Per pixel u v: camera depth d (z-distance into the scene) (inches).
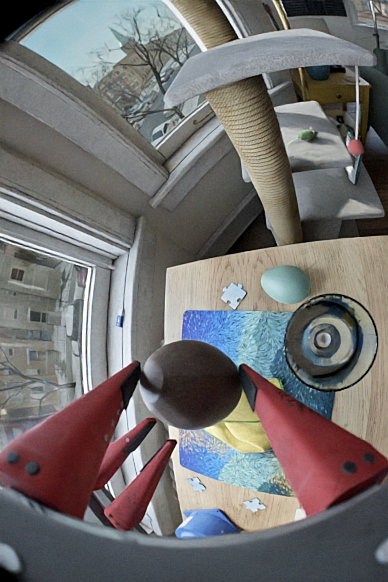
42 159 11.19
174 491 23.34
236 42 5.15
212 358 4.27
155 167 22.09
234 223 43.25
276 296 11.23
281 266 11.23
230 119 8.16
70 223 16.68
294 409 2.71
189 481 13.22
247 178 17.47
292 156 15.60
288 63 3.79
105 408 2.38
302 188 25.56
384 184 33.94
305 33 3.09
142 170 21.16
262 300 13.34
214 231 41.35
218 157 27.44
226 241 45.92
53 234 16.78
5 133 5.33
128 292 24.00
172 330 15.95
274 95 21.17
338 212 23.08
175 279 16.57
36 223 14.05
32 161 10.29
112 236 21.84
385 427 8.63
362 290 10.76
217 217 38.92
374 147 35.04
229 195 36.59
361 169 21.94
